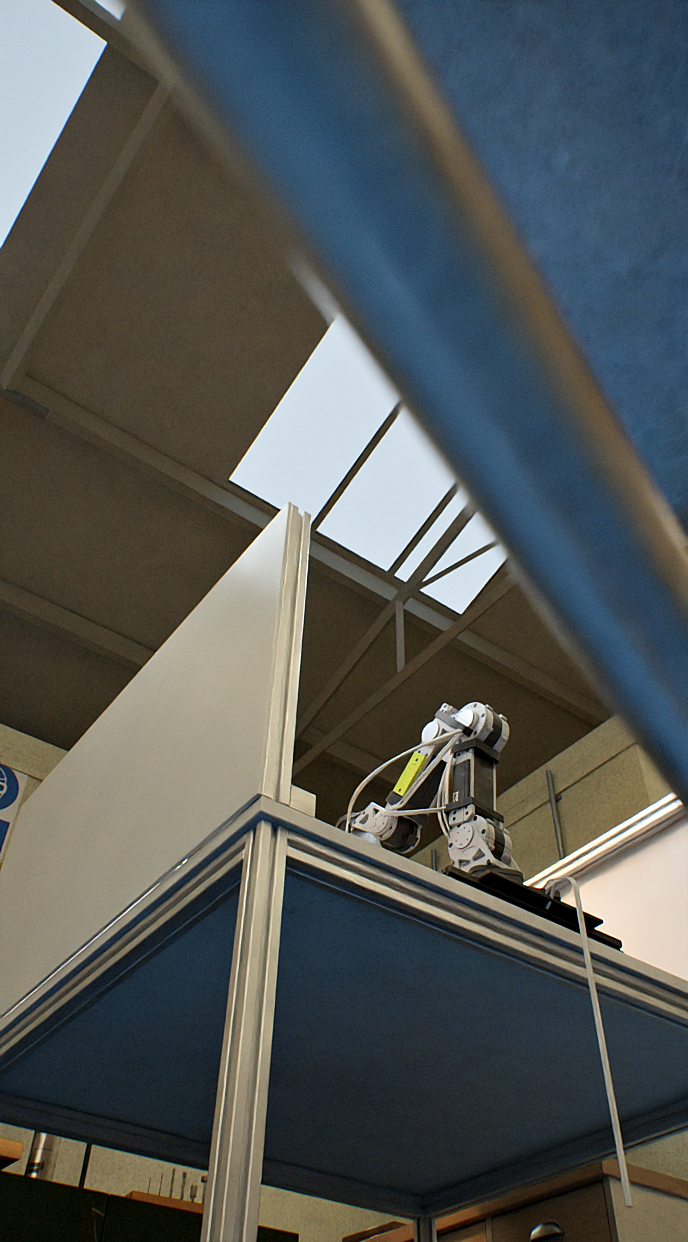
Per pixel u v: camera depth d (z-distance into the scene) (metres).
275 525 1.580
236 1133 0.903
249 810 1.171
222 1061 0.973
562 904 1.391
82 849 1.641
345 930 1.340
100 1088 1.744
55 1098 1.779
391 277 0.095
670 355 0.571
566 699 6.630
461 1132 1.884
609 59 0.464
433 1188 2.126
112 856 1.495
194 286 5.046
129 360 5.175
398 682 5.463
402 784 1.735
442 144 0.090
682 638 0.131
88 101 4.559
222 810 1.224
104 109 4.586
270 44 0.081
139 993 1.480
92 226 3.698
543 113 0.480
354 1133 1.892
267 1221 3.012
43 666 5.998
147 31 0.083
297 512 1.576
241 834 1.180
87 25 4.292
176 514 5.652
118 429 5.320
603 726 3.439
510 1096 1.754
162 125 3.469
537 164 0.497
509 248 0.098
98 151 4.668
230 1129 0.905
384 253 0.093
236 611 1.543
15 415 5.217
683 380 0.582
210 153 4.753
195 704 1.500
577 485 0.112
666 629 0.129
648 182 0.503
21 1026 1.534
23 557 5.624
